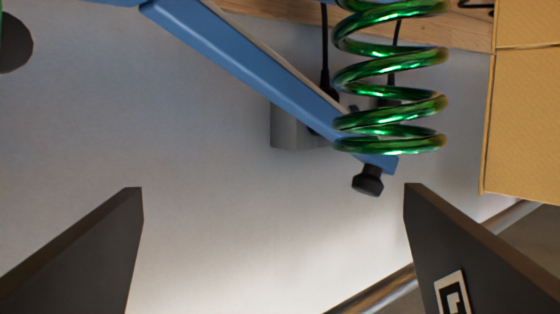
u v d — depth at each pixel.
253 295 0.540
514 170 0.384
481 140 1.028
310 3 0.514
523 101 0.372
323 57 0.481
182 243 0.453
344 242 0.670
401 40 0.711
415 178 0.812
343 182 0.647
